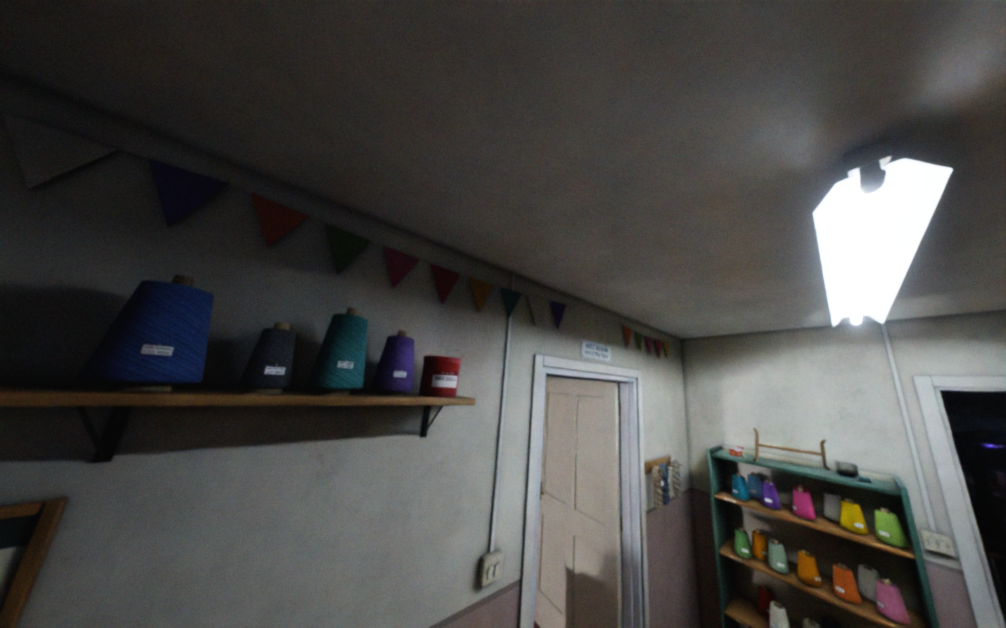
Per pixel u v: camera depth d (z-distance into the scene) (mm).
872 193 559
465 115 539
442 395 815
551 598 2095
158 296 504
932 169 504
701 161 612
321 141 620
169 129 613
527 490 1167
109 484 527
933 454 1451
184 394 482
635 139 568
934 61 411
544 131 563
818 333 1883
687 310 1703
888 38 389
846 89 455
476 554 991
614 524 1778
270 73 484
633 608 1631
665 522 1939
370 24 408
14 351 483
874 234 763
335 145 629
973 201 680
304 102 532
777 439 1944
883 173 526
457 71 463
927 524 1433
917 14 363
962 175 607
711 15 376
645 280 1284
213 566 596
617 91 479
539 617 2138
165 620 547
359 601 753
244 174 713
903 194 599
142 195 599
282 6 394
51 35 447
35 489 479
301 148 643
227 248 674
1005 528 3419
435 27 407
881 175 528
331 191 789
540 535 2291
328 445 753
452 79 476
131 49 460
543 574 2204
